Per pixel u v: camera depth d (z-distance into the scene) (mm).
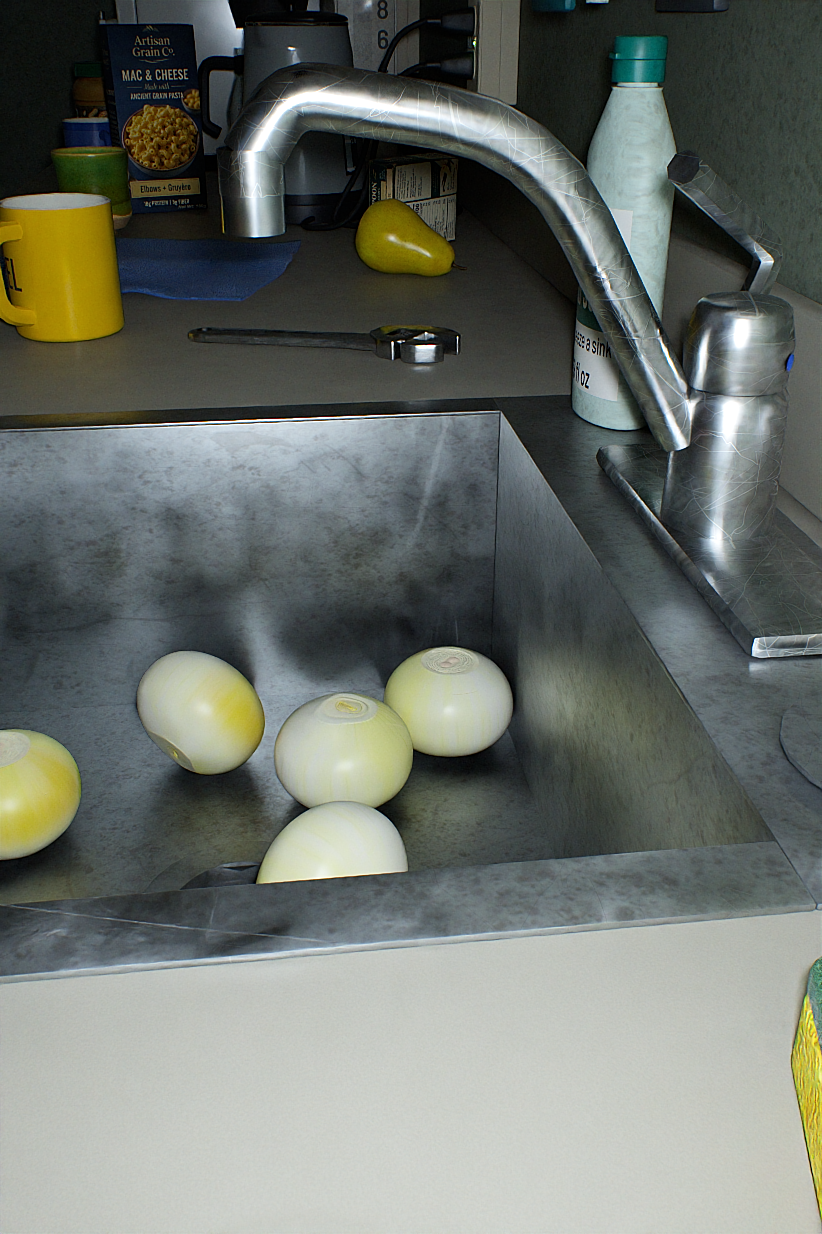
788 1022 281
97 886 609
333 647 770
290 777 641
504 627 736
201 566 731
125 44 1347
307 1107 259
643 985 292
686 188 407
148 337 882
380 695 781
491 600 769
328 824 526
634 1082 265
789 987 291
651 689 447
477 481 728
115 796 680
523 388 761
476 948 303
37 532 708
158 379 780
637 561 512
